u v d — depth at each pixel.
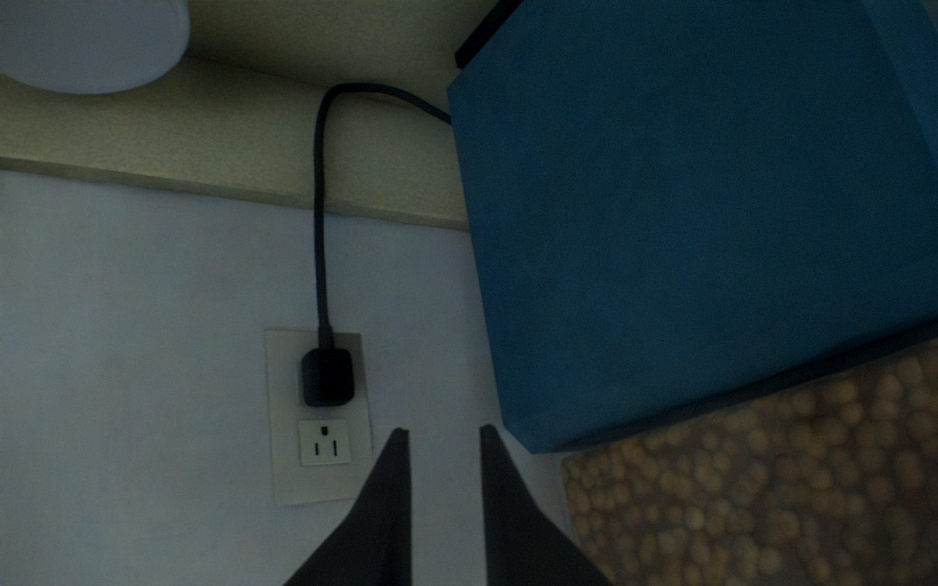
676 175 0.343
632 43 0.373
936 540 0.244
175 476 0.419
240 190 0.490
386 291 0.546
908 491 0.257
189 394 0.441
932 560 0.244
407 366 0.531
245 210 0.508
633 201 0.365
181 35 0.484
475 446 0.537
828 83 0.281
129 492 0.403
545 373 0.413
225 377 0.457
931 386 0.254
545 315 0.416
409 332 0.543
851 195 0.271
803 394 0.299
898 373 0.266
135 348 0.434
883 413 0.269
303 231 0.527
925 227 0.245
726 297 0.315
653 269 0.351
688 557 0.341
